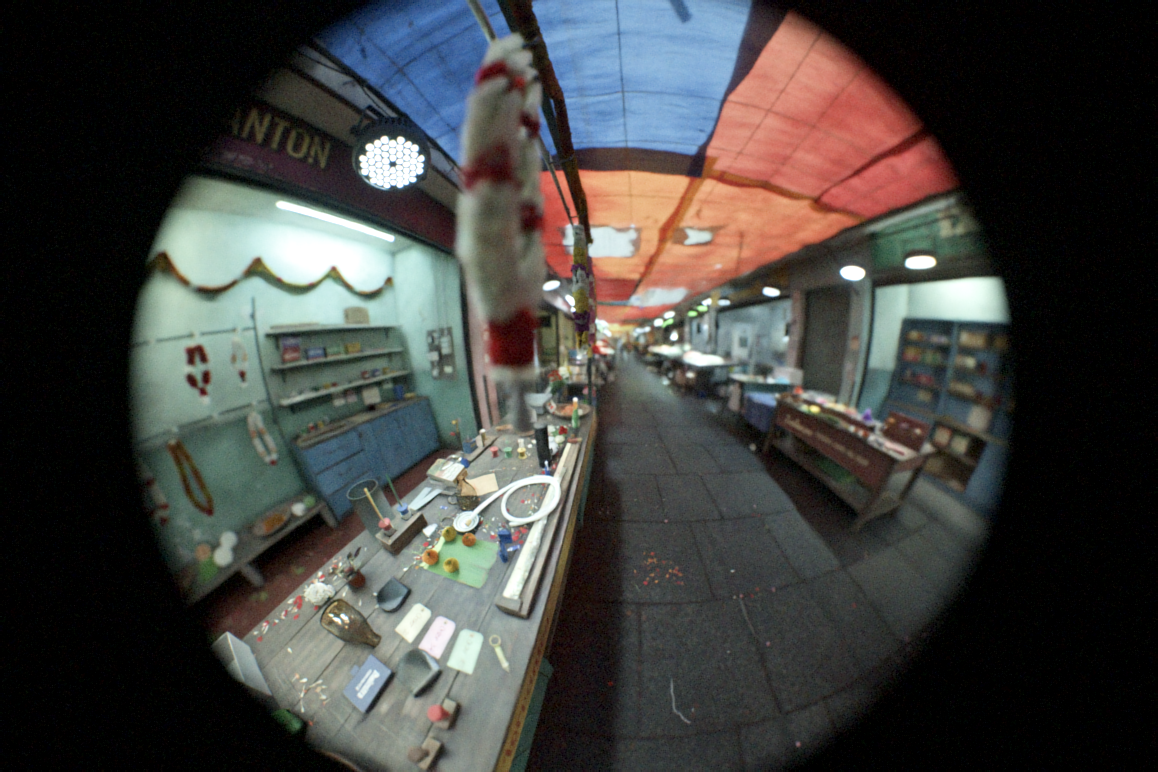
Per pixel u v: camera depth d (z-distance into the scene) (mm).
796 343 2423
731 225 1420
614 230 1817
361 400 1693
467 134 110
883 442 588
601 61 262
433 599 348
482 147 128
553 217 1644
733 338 7517
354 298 1487
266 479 668
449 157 547
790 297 2543
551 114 395
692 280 3442
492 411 2222
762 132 408
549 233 1996
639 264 2784
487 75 83
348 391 1537
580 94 435
